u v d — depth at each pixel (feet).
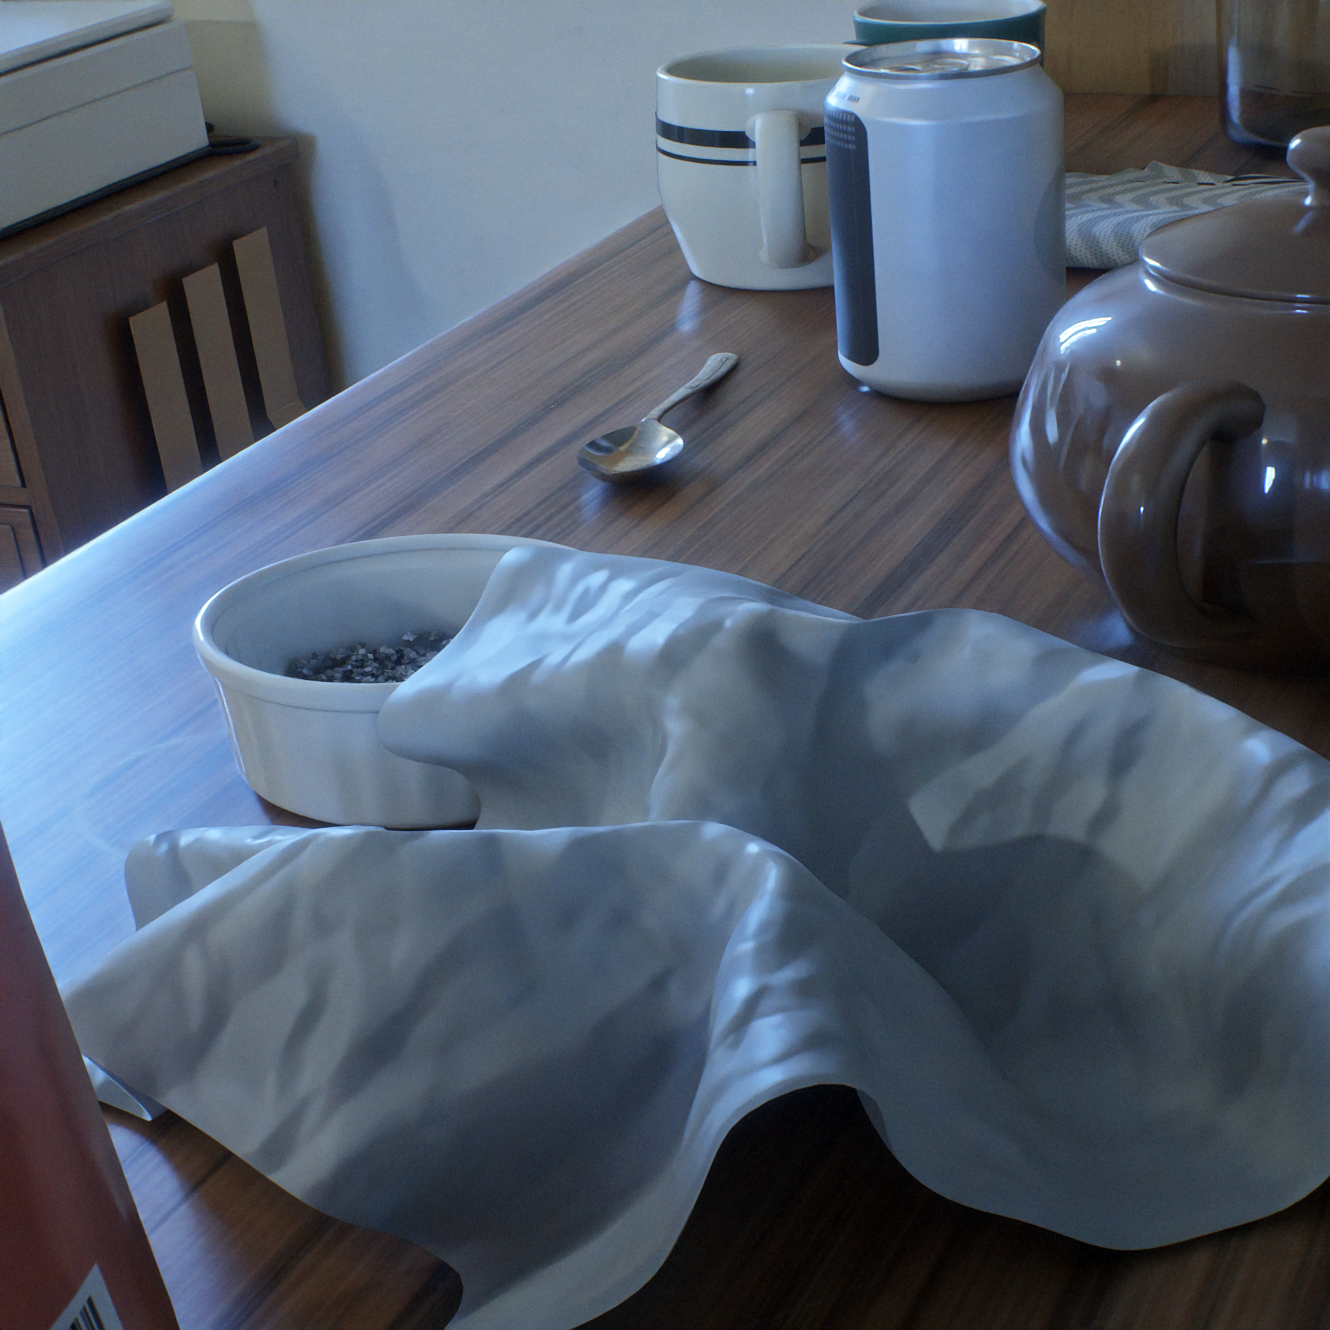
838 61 2.969
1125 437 1.687
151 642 2.095
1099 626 2.007
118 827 1.792
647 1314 1.266
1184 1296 1.251
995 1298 1.260
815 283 2.921
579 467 2.422
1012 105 2.339
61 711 1.980
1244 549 1.760
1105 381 1.799
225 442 6.613
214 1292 1.302
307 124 6.766
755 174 2.823
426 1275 1.305
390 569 1.923
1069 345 1.847
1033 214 2.406
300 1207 1.366
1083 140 3.541
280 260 6.794
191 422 6.455
